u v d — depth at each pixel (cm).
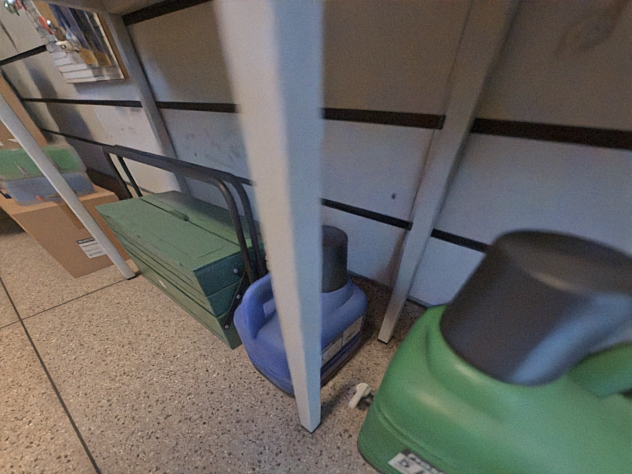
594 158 19.0
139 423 35.0
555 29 16.4
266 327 29.8
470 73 18.7
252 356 36.7
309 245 11.9
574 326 10.1
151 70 43.8
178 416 36.0
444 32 19.7
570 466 12.5
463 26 18.9
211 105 41.6
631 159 17.9
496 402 13.9
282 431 35.1
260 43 6.3
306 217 10.6
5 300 54.3
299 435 34.7
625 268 10.4
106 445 32.6
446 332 15.8
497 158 22.6
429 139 25.0
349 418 36.9
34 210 50.3
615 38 15.3
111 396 37.9
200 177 28.7
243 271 37.1
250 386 40.2
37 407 36.1
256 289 25.6
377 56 23.3
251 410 37.2
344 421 36.5
